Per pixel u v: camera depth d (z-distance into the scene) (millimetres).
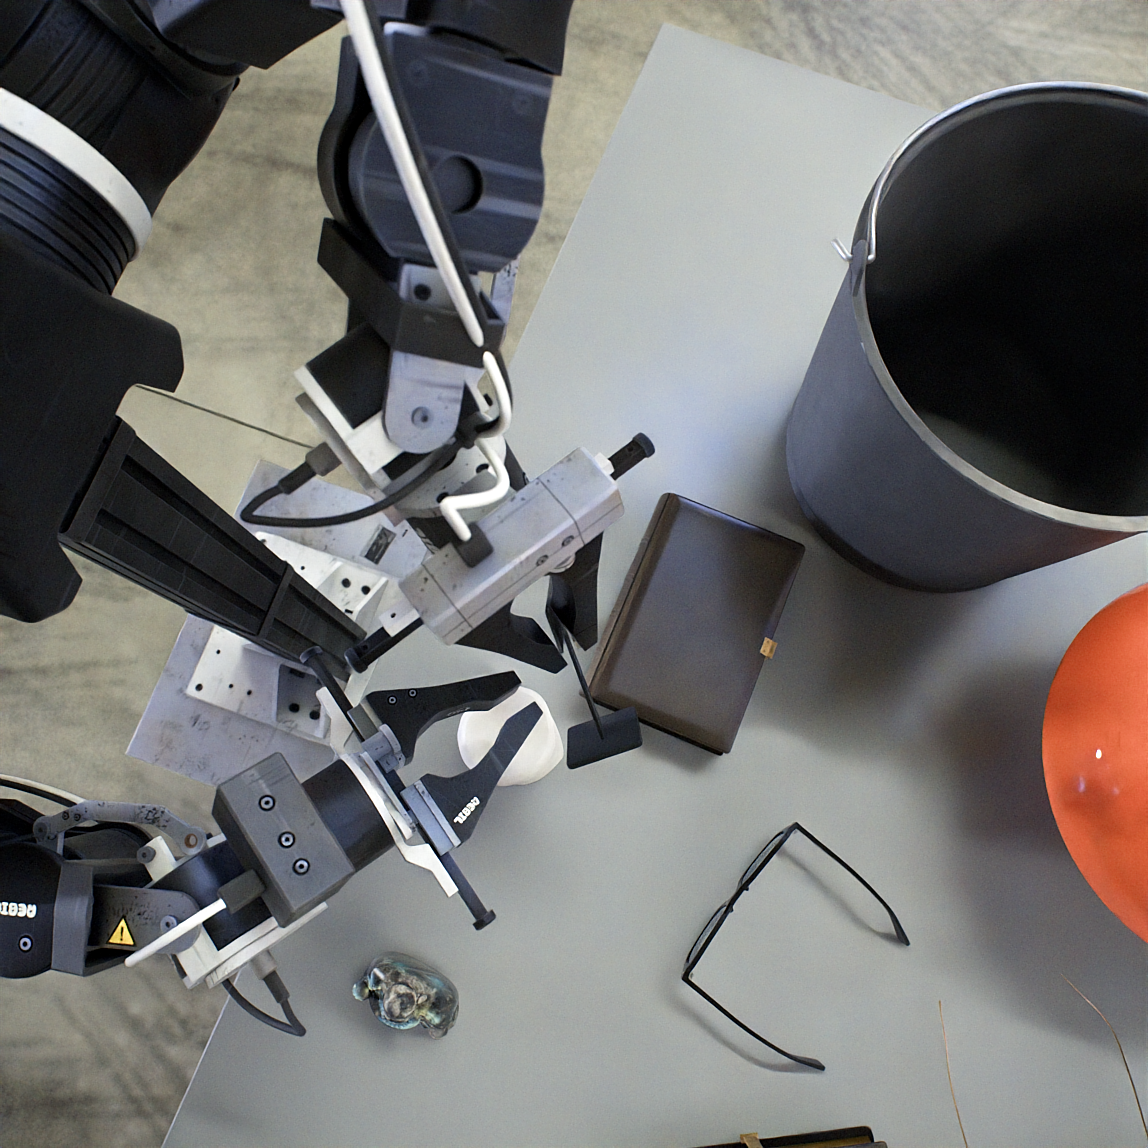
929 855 728
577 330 834
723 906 699
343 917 714
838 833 731
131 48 365
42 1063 1366
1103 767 579
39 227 347
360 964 706
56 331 354
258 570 705
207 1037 1376
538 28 314
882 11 1826
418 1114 682
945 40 1811
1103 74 1795
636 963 708
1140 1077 691
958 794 739
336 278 357
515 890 720
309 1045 692
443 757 744
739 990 704
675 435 811
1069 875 725
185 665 1035
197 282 1674
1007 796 739
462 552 337
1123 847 571
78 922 430
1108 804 575
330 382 339
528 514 355
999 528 572
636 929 714
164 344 427
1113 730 579
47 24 344
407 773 740
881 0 1832
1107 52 1807
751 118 889
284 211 1710
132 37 347
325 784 480
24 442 357
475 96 299
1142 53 1807
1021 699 758
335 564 1037
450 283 290
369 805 475
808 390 705
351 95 323
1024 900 720
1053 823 734
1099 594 779
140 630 1522
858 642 768
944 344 824
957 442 802
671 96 894
